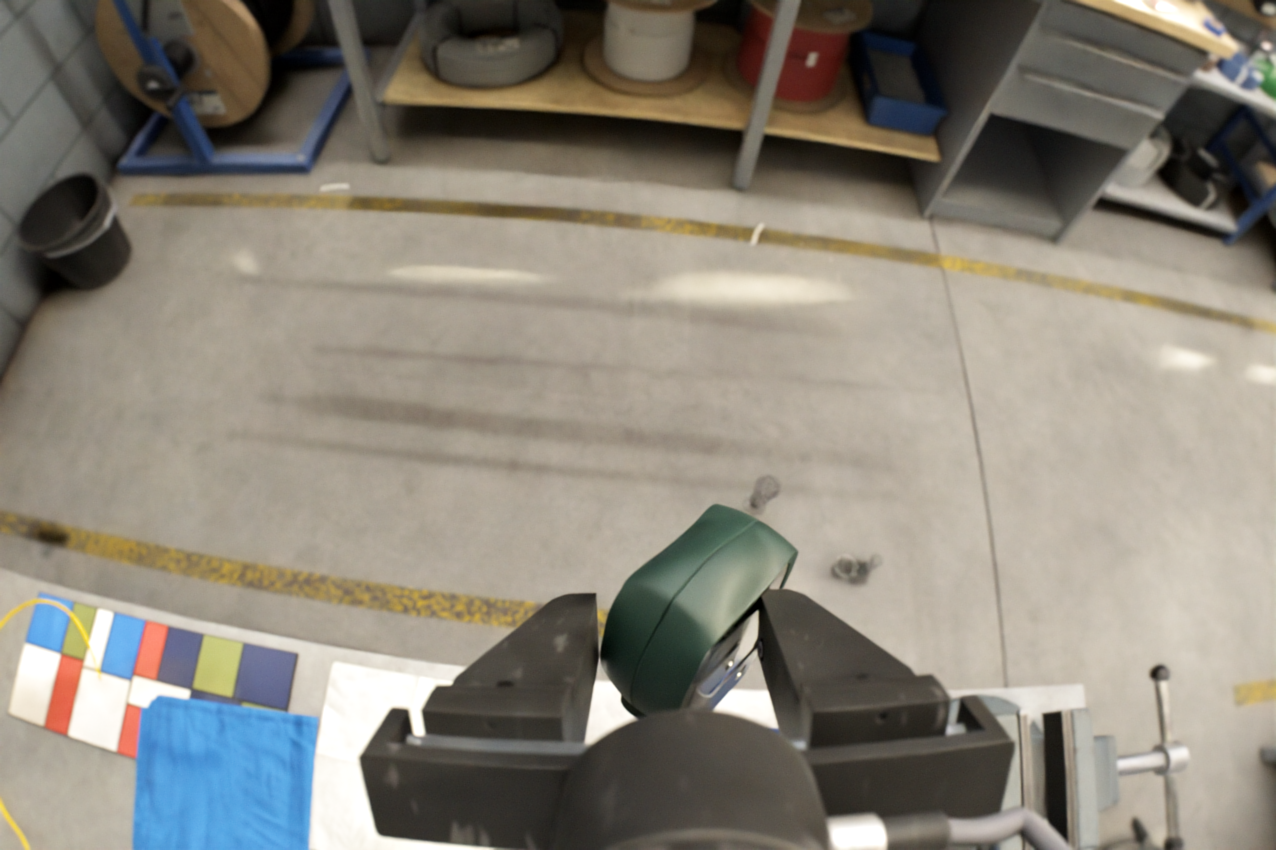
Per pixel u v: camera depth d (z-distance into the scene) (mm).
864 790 128
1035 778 418
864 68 1939
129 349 1617
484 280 1782
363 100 1752
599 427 1599
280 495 1463
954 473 1596
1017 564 1488
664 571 208
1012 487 1586
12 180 1479
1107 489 1598
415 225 1863
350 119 2078
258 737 469
